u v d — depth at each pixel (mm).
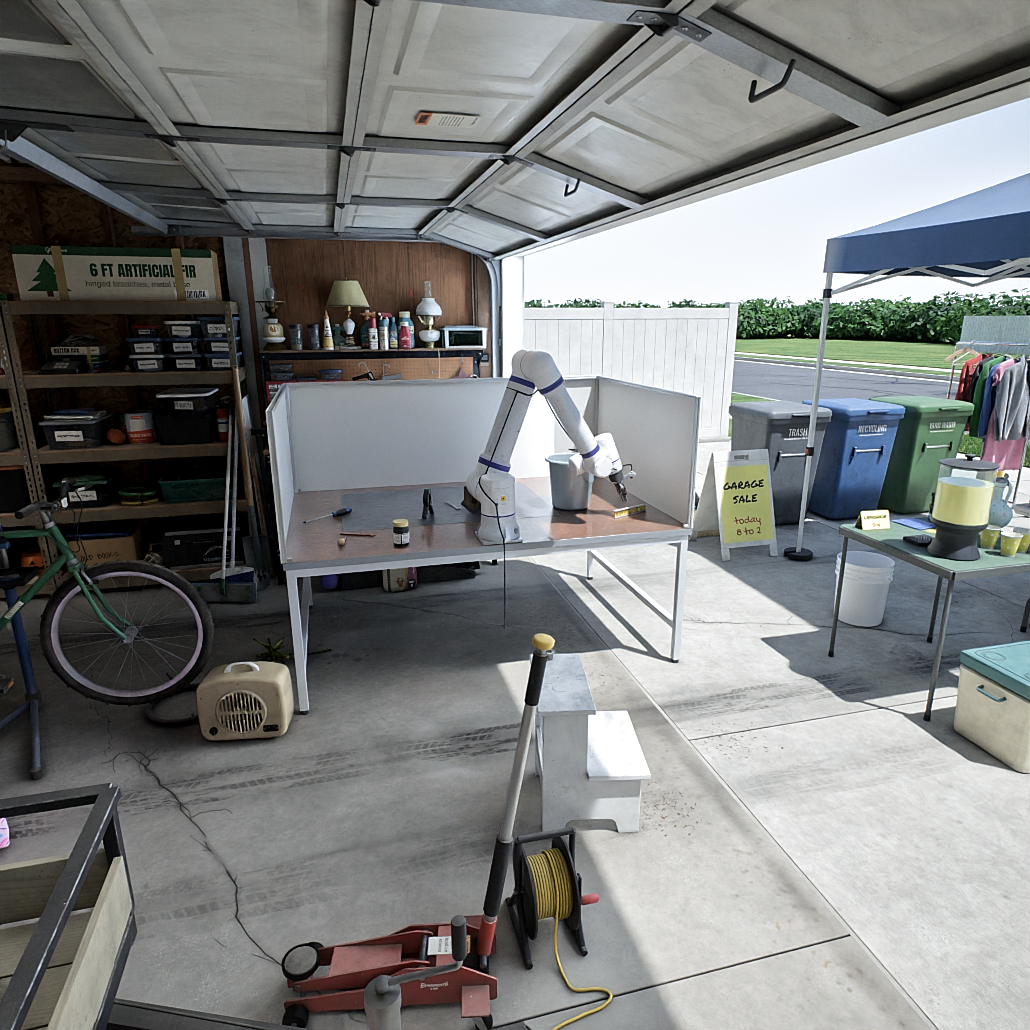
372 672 3528
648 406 3773
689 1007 1811
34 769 2719
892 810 2532
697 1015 1791
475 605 4347
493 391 4295
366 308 4947
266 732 2945
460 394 4247
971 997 1836
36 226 4324
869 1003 1821
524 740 1655
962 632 3956
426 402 4206
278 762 2815
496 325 4983
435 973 1167
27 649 3134
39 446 4415
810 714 3144
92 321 4612
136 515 4468
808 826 2453
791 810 2533
